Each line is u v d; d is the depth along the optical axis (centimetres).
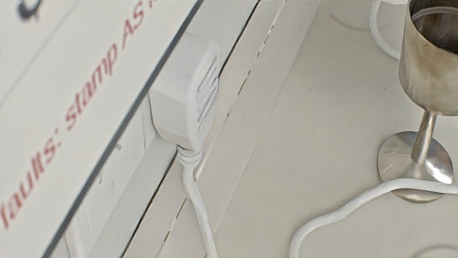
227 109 45.8
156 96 33.7
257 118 53.8
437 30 49.7
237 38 50.2
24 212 17.0
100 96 19.4
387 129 57.4
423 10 48.2
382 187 52.5
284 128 57.1
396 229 51.8
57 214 18.8
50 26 15.8
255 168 54.6
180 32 24.1
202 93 34.2
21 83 15.3
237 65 48.1
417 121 58.0
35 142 16.6
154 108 34.4
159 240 39.9
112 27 18.9
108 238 37.1
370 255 50.4
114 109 20.6
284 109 58.2
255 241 50.8
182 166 39.4
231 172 50.6
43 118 16.7
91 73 18.5
